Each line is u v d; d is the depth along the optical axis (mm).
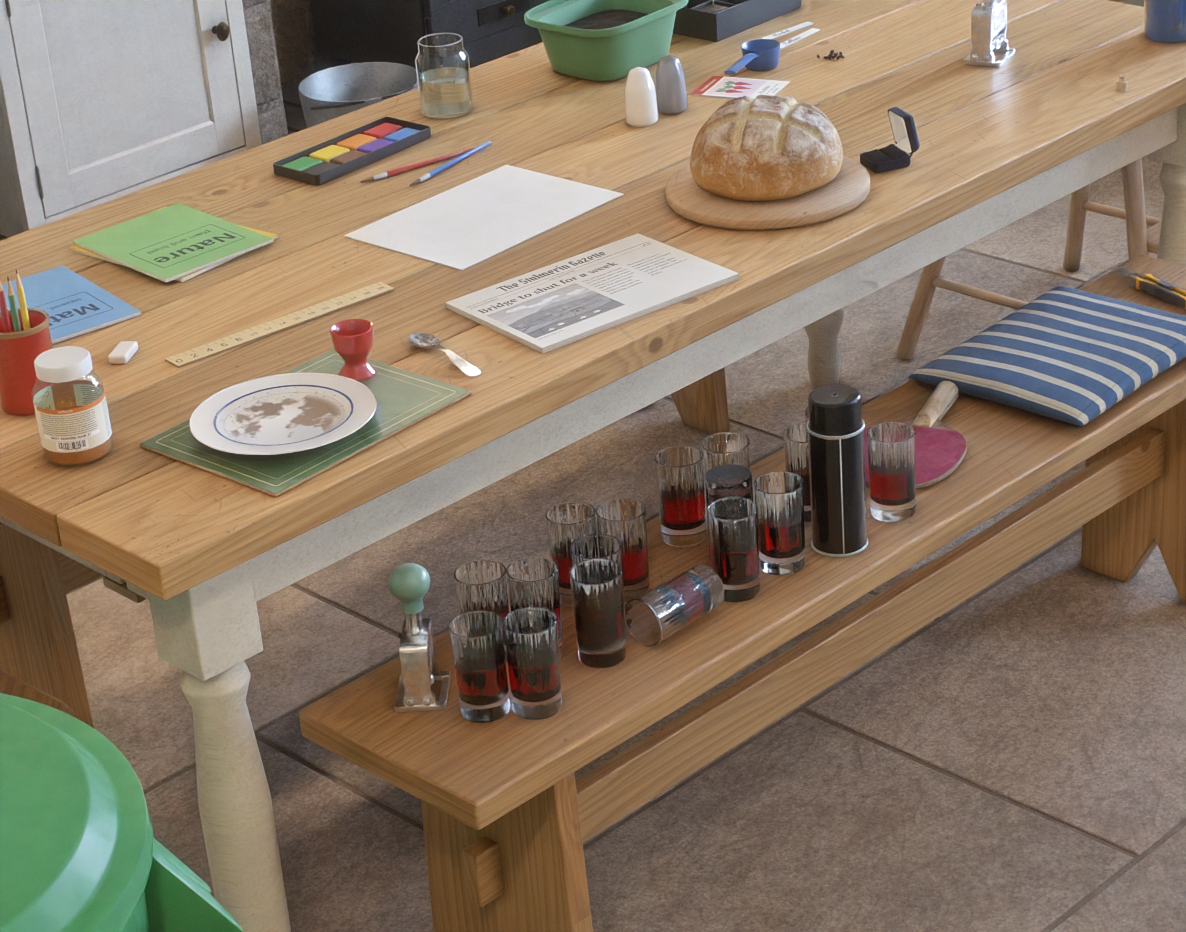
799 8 3996
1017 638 3719
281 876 2836
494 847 2884
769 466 3269
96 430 2716
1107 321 3497
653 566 3058
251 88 5427
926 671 3657
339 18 5956
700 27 3880
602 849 3328
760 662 3712
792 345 4692
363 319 2863
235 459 2700
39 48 5032
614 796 3012
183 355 2959
